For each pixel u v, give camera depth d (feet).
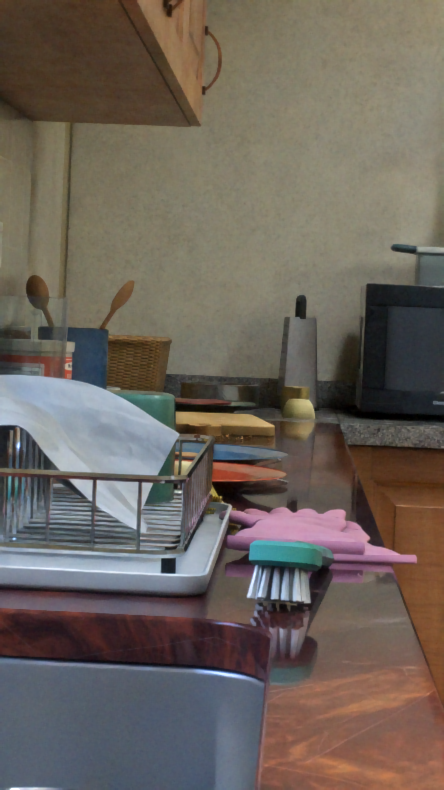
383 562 4.712
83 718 3.741
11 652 3.746
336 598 4.081
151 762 3.736
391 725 2.814
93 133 13.113
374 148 13.024
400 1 12.972
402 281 13.056
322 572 4.493
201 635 3.723
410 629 3.709
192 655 3.728
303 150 13.048
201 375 13.102
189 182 13.096
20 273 10.869
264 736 2.704
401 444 11.140
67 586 3.998
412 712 2.915
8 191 10.296
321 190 13.055
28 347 8.968
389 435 11.141
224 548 4.875
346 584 4.305
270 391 13.080
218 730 3.712
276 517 5.263
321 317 13.093
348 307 13.081
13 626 3.743
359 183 13.040
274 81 13.037
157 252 13.128
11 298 10.576
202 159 13.084
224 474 6.677
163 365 12.582
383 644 3.521
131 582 3.990
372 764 2.559
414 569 11.238
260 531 4.849
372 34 12.991
